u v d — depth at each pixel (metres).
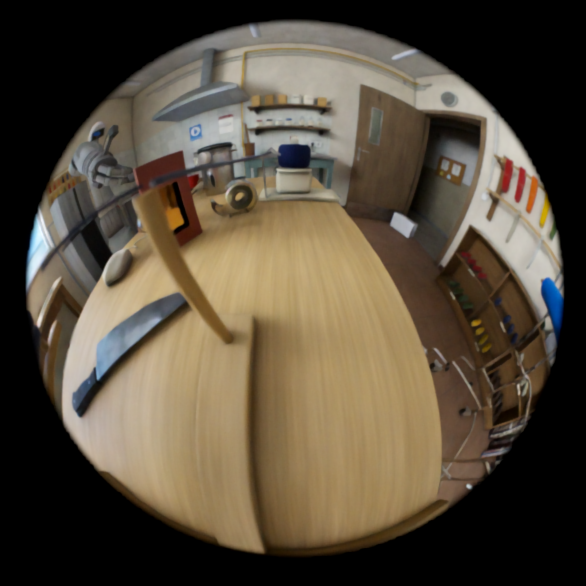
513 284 0.382
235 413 0.077
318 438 0.077
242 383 0.092
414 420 0.074
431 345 0.852
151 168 0.110
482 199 0.578
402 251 1.635
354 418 0.086
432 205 2.397
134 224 1.557
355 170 1.623
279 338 0.131
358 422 0.083
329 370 0.113
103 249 0.321
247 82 0.674
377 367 0.112
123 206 1.195
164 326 0.128
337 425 0.083
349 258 0.206
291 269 0.187
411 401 0.087
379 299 0.160
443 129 0.979
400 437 0.067
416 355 0.115
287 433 0.080
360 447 0.068
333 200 0.359
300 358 0.120
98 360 0.070
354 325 0.140
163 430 0.061
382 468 0.050
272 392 0.101
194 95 0.463
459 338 0.848
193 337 0.125
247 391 0.090
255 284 0.171
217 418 0.073
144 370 0.093
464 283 1.057
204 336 0.127
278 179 0.326
